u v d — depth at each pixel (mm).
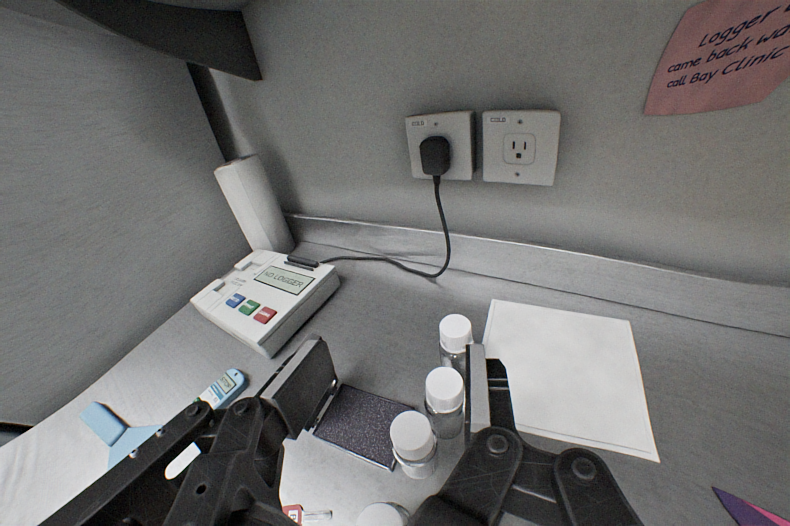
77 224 339
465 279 416
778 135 177
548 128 246
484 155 301
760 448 169
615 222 290
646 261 273
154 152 420
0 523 226
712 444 173
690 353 233
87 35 305
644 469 171
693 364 223
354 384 305
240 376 322
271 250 554
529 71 245
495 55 251
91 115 323
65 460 260
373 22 286
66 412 319
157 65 377
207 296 428
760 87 168
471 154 311
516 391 257
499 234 394
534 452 55
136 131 383
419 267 462
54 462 261
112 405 319
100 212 365
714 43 165
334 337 369
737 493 154
